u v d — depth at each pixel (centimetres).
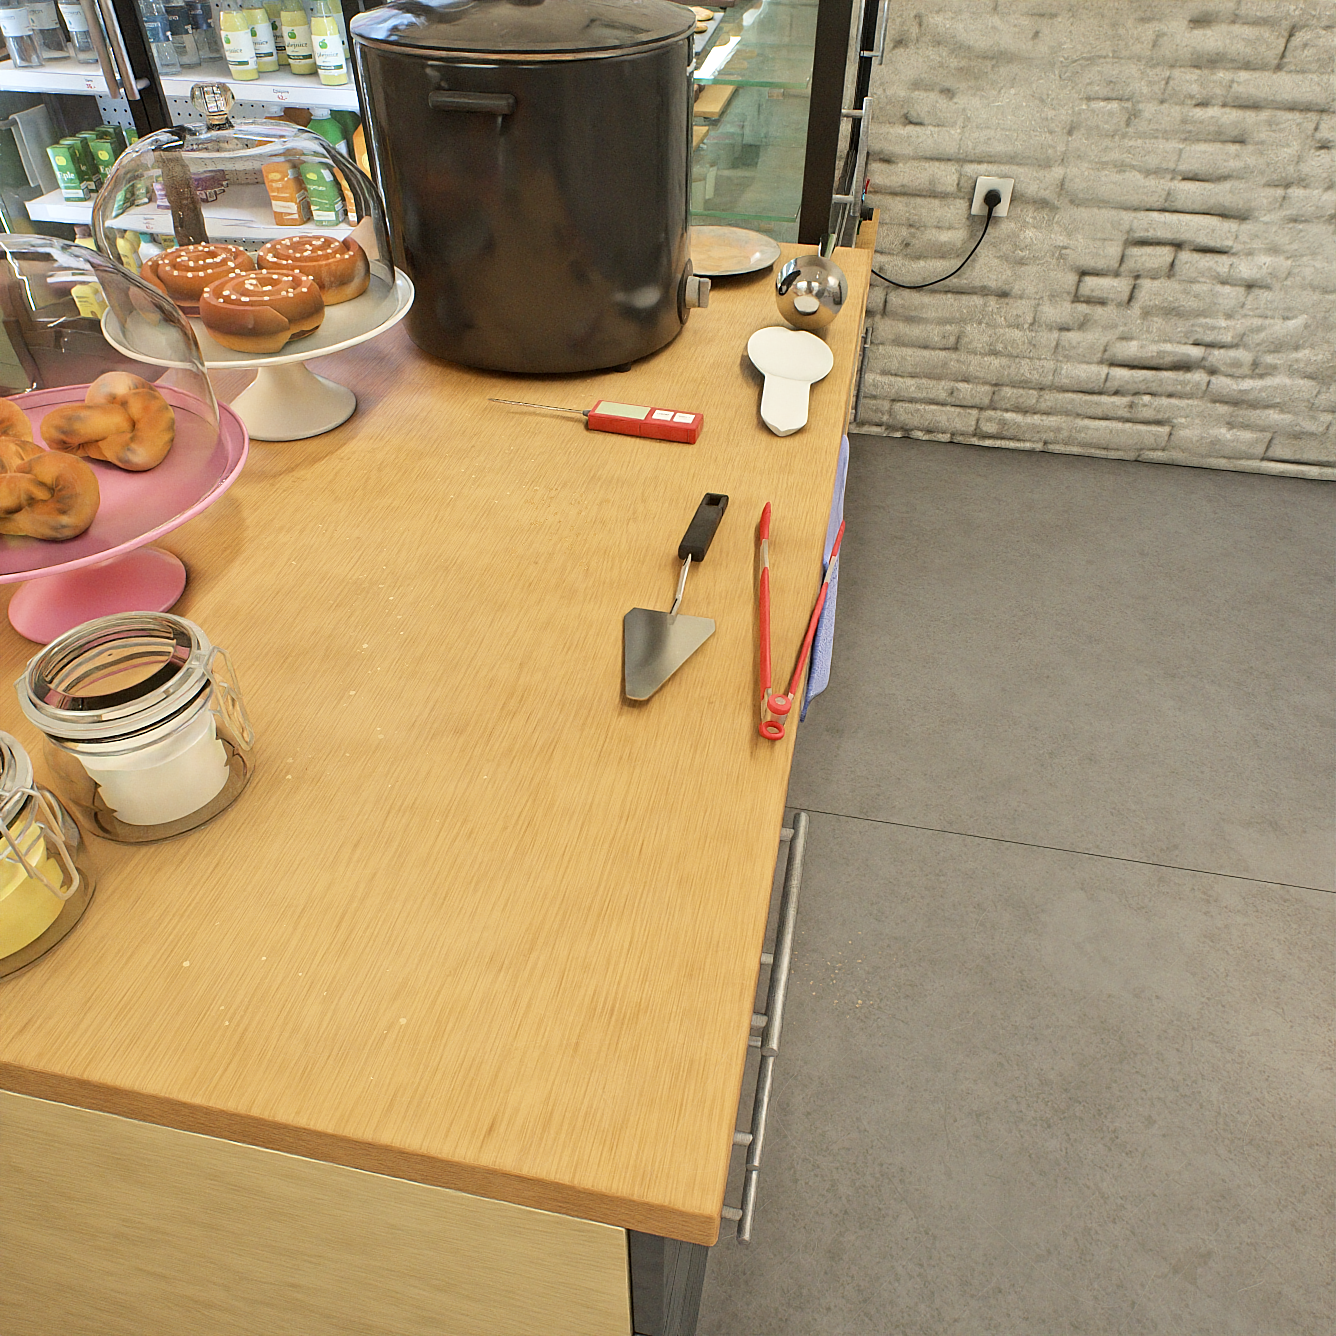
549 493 92.9
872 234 236.6
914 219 253.6
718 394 108.1
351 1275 63.0
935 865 176.1
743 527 88.9
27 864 51.9
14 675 73.6
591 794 65.3
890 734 200.2
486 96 90.2
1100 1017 154.5
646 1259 52.2
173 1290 74.0
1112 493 269.0
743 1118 142.5
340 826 63.2
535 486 93.8
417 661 75.1
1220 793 189.1
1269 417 267.1
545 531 88.2
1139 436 277.3
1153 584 238.4
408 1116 49.5
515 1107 49.9
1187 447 276.5
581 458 97.7
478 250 100.5
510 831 63.0
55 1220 68.3
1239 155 230.9
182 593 80.9
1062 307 259.9
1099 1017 154.5
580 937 57.2
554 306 103.6
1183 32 218.7
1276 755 196.6
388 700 71.9
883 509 262.3
